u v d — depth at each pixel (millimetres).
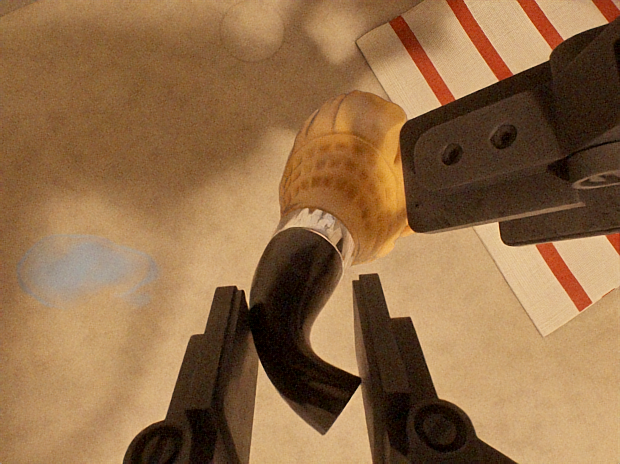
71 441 354
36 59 384
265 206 376
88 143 378
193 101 384
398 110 189
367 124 171
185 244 372
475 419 363
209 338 95
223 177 378
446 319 371
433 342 368
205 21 391
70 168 375
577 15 397
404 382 81
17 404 356
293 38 391
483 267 376
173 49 388
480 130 92
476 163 92
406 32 390
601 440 364
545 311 370
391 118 180
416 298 372
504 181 94
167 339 364
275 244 129
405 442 79
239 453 92
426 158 101
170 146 379
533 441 363
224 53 388
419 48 390
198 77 386
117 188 375
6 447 353
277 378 103
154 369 361
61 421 356
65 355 361
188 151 379
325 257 127
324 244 130
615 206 129
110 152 378
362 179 155
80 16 389
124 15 390
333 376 98
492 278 375
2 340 361
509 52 392
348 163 157
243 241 373
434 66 389
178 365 362
